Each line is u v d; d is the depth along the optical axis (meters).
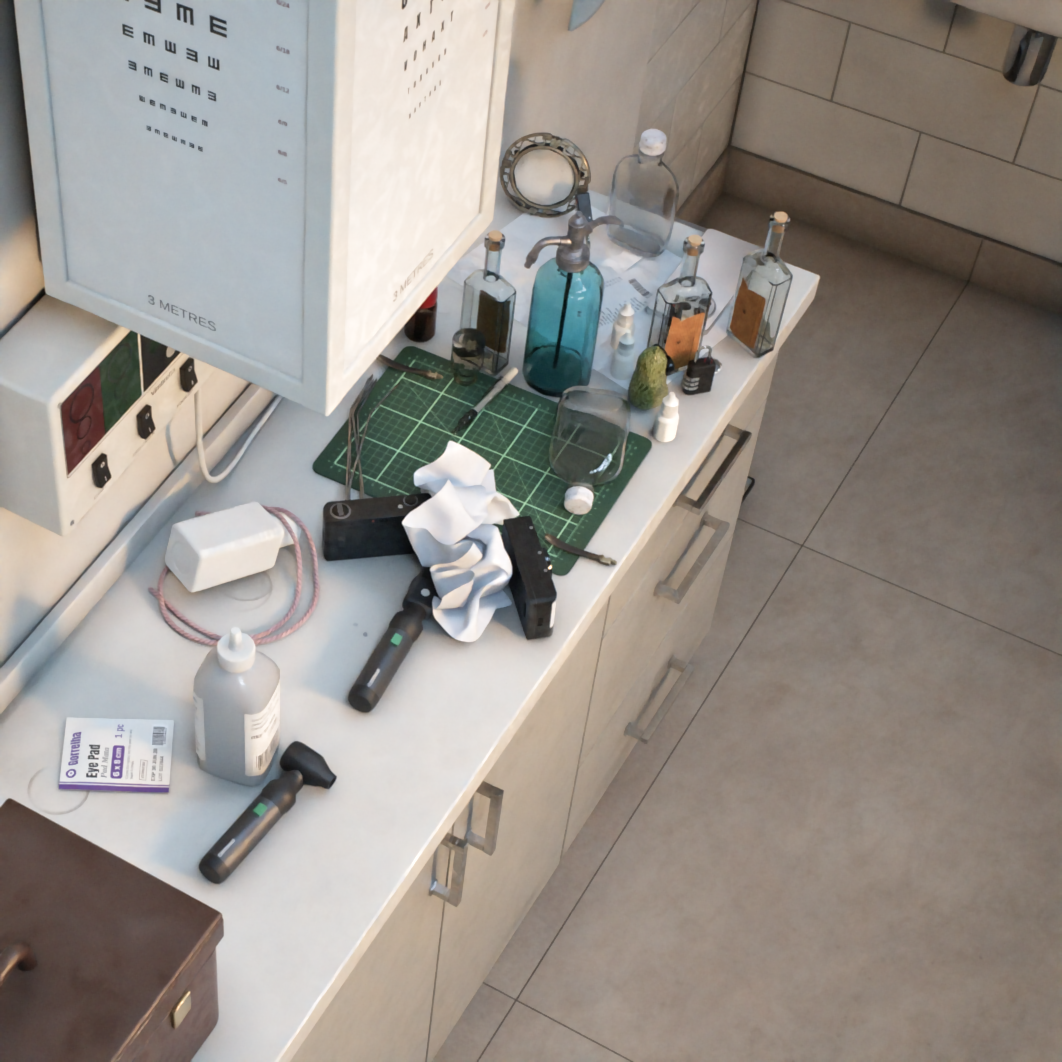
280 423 2.373
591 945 2.827
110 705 2.141
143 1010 1.740
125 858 2.029
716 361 2.406
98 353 1.836
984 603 3.160
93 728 2.118
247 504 2.225
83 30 1.517
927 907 2.847
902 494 3.296
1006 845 2.903
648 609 2.585
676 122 3.348
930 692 3.064
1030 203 3.426
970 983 2.776
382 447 2.342
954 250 3.556
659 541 2.475
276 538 2.207
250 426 2.372
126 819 2.056
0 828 1.852
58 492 1.885
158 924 1.789
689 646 2.931
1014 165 3.397
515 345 2.437
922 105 3.415
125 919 1.793
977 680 3.074
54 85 1.574
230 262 1.597
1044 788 2.957
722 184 3.720
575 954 2.820
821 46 3.445
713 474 2.578
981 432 3.371
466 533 2.169
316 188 1.489
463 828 2.240
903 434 3.373
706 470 2.533
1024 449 3.346
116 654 2.180
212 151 1.527
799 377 3.457
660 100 3.226
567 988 2.789
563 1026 2.755
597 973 2.801
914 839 2.913
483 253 2.533
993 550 3.222
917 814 2.937
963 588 3.179
